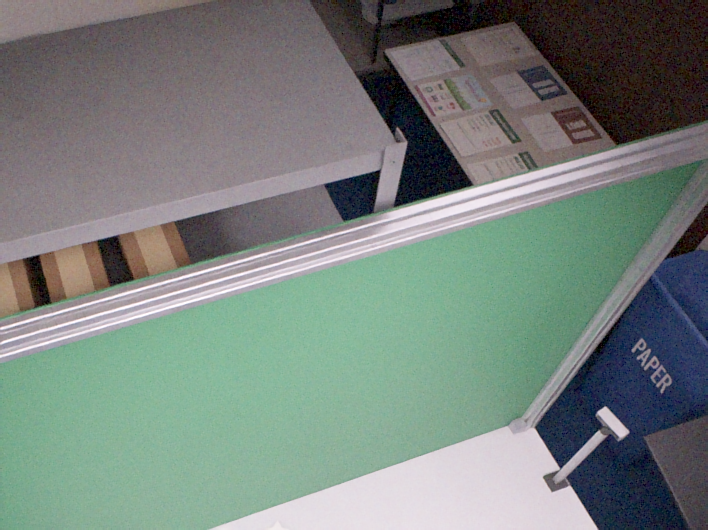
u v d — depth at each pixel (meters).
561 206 1.094
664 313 2.214
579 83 2.615
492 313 1.329
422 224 0.947
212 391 1.204
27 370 0.969
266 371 1.211
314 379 1.302
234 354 1.126
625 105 2.435
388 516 1.839
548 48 2.718
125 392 1.108
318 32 1.006
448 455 1.923
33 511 1.358
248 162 0.884
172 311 0.916
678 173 1.134
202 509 1.678
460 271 1.154
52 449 1.180
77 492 1.356
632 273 1.367
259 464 1.562
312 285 1.038
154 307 0.906
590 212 1.140
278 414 1.376
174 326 1.003
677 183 1.159
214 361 1.123
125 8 1.021
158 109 0.928
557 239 1.177
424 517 1.839
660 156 1.011
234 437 1.395
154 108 0.929
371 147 0.898
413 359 1.379
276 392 1.292
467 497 1.866
